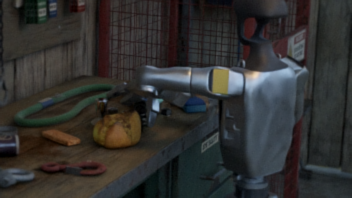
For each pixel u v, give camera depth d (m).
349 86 5.069
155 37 3.967
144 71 2.398
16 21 2.854
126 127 2.483
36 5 2.835
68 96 2.977
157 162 2.463
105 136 2.476
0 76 2.713
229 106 2.452
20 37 2.888
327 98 5.129
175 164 2.662
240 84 2.392
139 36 3.814
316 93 5.147
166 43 3.997
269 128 2.461
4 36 2.802
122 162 2.365
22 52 2.910
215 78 2.374
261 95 2.410
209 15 4.299
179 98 2.515
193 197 2.812
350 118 5.103
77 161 2.360
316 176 5.202
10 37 2.834
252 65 2.426
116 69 3.646
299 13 3.701
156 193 2.629
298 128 3.911
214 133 2.921
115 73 3.642
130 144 2.490
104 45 3.418
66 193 2.128
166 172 2.659
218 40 4.729
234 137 2.453
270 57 2.447
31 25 2.940
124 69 3.714
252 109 2.407
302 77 2.564
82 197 2.107
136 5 3.662
